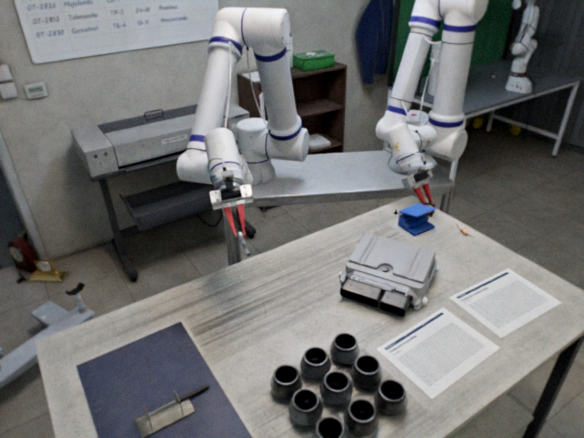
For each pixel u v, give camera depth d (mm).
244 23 1653
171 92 3158
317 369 1225
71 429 1140
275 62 1753
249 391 1227
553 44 4415
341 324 1428
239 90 3409
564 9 4236
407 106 2029
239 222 3456
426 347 1341
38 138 2828
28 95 2677
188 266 3138
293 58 3447
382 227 1882
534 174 4189
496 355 1312
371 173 2346
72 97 2829
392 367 1285
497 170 4270
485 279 1595
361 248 1611
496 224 3503
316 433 1059
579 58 4255
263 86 1868
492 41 4441
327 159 2496
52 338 1399
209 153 1455
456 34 1863
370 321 1436
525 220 3542
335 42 3712
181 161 1596
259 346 1359
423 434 1112
